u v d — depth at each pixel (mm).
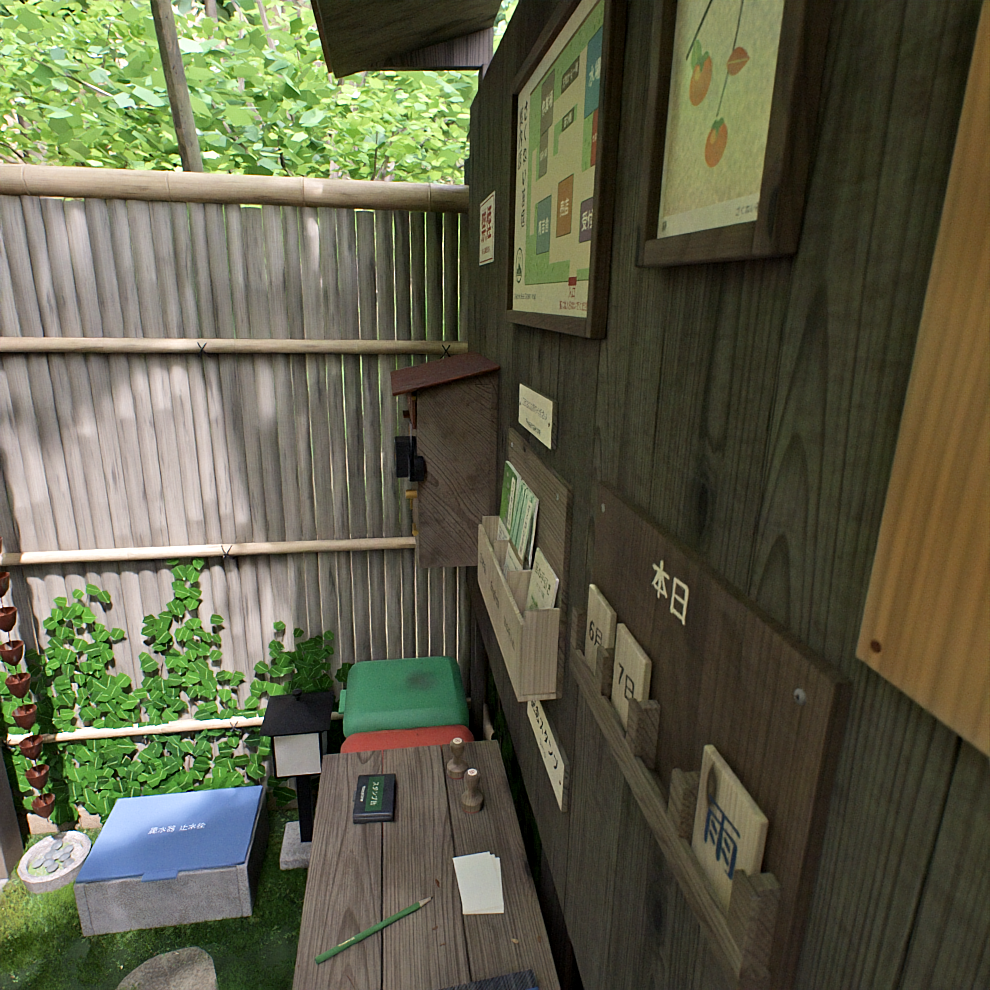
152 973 1528
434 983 786
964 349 220
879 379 275
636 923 574
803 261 322
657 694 490
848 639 297
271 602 1852
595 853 688
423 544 1274
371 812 1022
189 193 1513
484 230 1303
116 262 1549
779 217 318
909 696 247
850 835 300
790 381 335
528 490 912
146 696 1844
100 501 1693
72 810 1906
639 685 498
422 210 1617
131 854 1643
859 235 284
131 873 1590
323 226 1594
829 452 307
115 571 1753
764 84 340
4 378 1585
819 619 317
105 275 1550
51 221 1501
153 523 1730
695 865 395
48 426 1624
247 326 1637
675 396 468
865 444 284
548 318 760
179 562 1770
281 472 1753
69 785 1882
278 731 1671
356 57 1347
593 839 694
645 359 521
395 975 795
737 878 342
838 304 298
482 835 1004
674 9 436
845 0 288
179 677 1843
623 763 509
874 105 273
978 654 218
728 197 378
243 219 1568
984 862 231
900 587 250
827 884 317
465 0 1235
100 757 1876
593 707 582
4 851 1754
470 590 1713
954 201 222
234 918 1671
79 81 7745
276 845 1890
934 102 244
